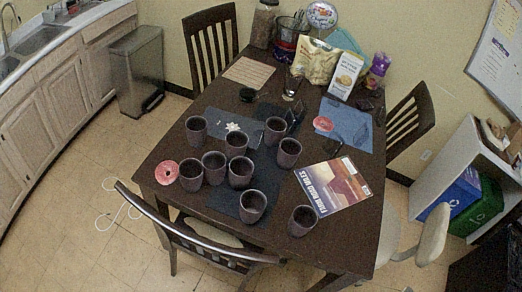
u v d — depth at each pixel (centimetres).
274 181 97.1
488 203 135.6
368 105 139.1
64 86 143.2
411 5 112.6
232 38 162.3
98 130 194.4
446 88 136.0
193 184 83.9
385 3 119.8
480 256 120.6
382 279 151.3
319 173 102.6
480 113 131.5
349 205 95.0
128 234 147.8
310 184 98.6
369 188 101.6
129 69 169.9
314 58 128.9
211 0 159.5
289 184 97.8
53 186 154.2
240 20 164.5
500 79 105.1
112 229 147.2
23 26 117.9
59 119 150.8
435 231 85.8
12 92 97.1
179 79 221.9
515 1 59.9
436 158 172.3
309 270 152.2
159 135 201.2
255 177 96.9
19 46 115.9
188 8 169.2
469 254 136.5
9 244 113.4
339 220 90.9
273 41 167.8
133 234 148.5
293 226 78.8
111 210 155.1
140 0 174.2
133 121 206.2
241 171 94.0
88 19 136.9
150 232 151.9
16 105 105.3
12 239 116.9
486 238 155.7
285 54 146.2
